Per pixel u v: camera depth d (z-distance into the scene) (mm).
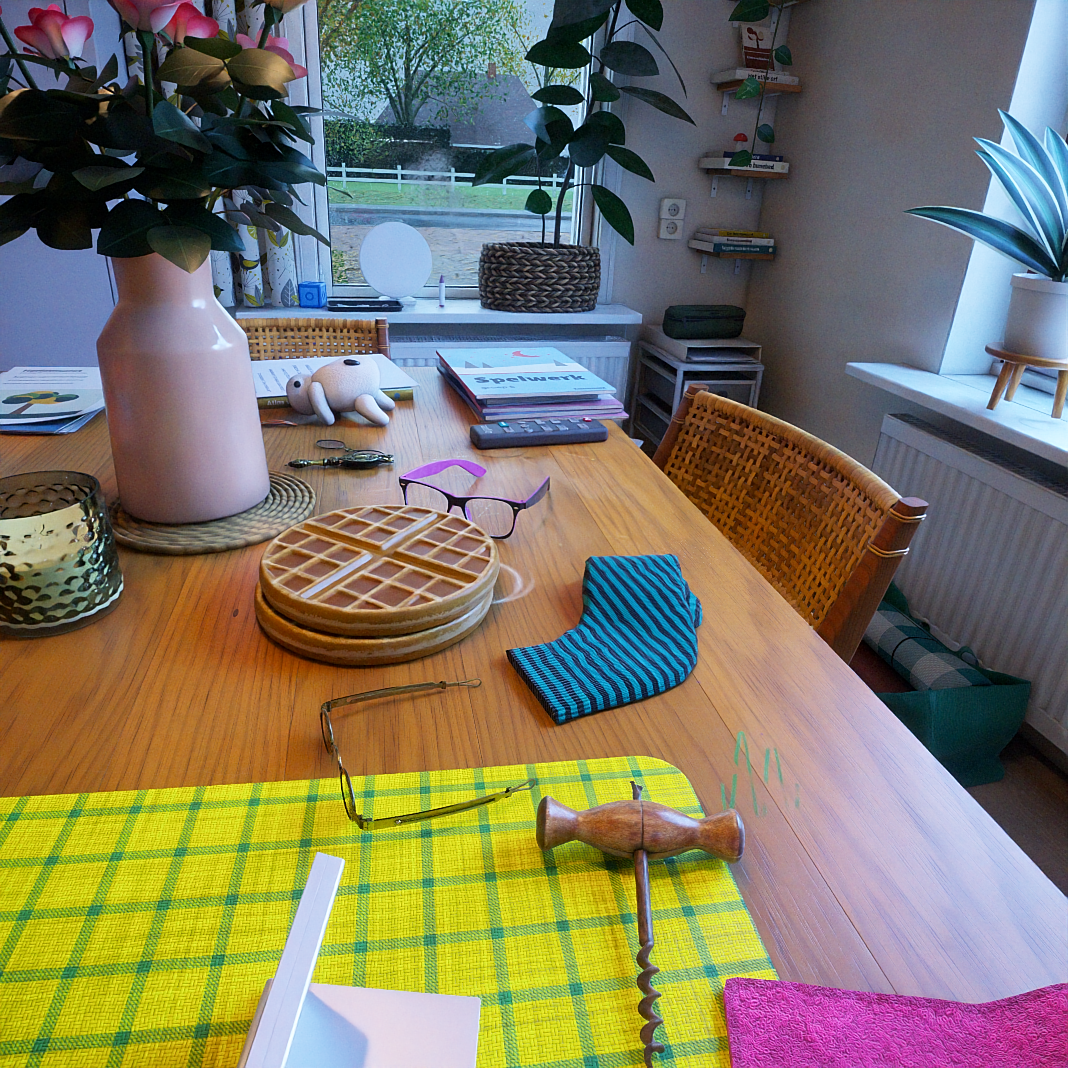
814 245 2231
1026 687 1420
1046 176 1319
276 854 349
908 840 378
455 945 312
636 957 303
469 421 977
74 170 482
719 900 339
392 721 442
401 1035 274
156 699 448
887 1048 278
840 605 726
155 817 364
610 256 2424
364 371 924
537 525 699
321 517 603
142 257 569
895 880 355
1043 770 1518
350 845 356
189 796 378
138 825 359
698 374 2570
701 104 2305
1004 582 1488
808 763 427
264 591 511
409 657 494
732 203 2468
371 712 449
